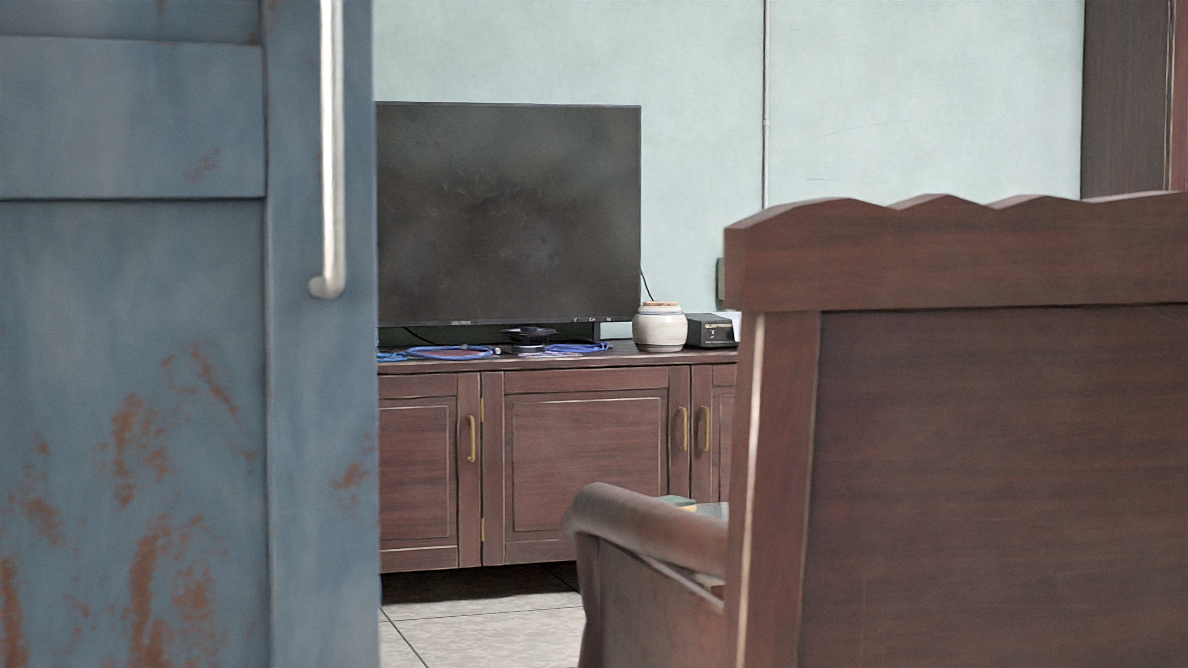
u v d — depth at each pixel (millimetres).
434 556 4101
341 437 1400
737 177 4734
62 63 1284
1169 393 1544
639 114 4448
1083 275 1471
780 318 1396
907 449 1474
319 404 1390
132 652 1352
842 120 4816
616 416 4214
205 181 1337
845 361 1438
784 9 4737
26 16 1282
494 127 4334
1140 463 1550
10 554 1306
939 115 4906
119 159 1307
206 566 1372
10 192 1275
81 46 1289
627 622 1807
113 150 1305
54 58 1282
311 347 1384
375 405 1411
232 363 1369
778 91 4751
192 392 1357
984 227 1438
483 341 4553
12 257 1291
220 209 1356
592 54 4581
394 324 4297
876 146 4854
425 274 4310
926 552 1501
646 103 4637
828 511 1463
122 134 1307
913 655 1520
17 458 1303
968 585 1522
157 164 1320
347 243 1390
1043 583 1545
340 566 1408
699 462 4287
